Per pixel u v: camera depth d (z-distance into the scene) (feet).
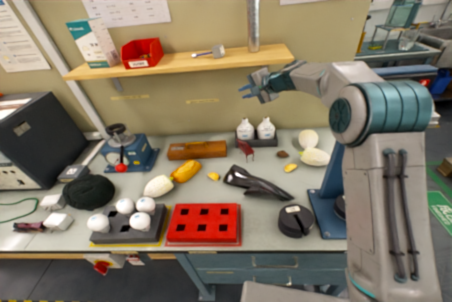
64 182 3.349
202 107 3.702
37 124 3.151
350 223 1.084
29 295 4.544
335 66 1.203
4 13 2.802
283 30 2.829
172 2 2.657
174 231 2.409
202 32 2.880
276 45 2.902
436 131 7.457
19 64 3.277
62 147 3.556
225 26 2.820
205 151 3.434
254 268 2.954
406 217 0.880
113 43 3.019
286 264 2.748
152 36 2.937
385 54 6.544
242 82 3.357
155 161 3.592
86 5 2.706
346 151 1.086
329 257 2.536
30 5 2.722
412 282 0.875
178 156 3.495
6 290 4.668
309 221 2.248
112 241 2.457
